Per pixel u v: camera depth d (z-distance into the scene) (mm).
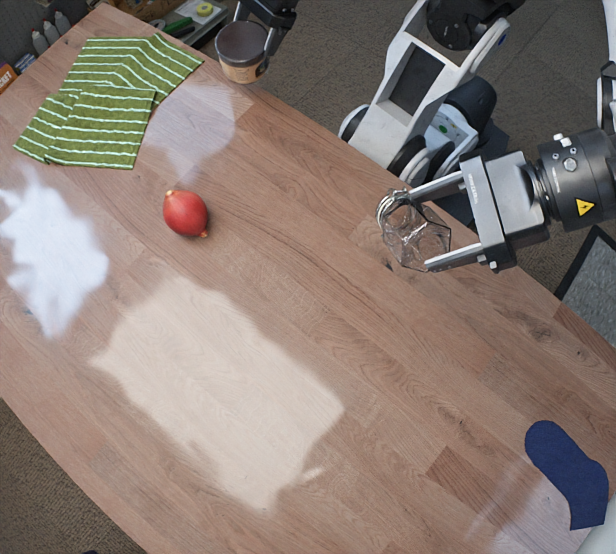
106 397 791
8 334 824
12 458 1470
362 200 877
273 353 806
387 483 744
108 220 880
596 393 770
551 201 434
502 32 863
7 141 944
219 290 837
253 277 842
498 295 824
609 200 402
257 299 832
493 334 805
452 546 711
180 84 962
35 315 833
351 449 761
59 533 1400
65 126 921
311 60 1876
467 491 736
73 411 784
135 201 888
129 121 934
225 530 729
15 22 1458
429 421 769
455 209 1497
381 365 797
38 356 812
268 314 824
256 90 950
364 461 755
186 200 806
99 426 777
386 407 778
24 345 817
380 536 721
